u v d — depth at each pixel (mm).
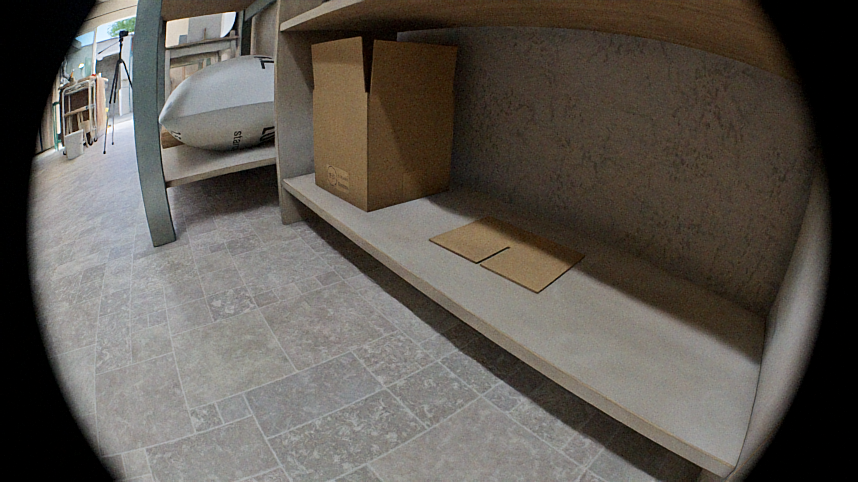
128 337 448
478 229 623
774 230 362
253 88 895
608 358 344
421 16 592
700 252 485
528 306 434
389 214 676
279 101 776
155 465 261
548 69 635
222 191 1126
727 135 403
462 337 558
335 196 752
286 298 621
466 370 492
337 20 620
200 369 432
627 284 480
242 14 1892
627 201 583
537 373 485
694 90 428
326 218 681
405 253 545
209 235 824
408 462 349
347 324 572
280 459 329
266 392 421
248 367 457
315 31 760
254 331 530
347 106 643
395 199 715
